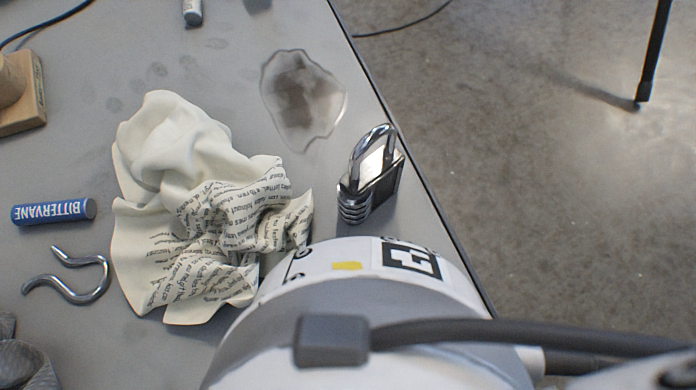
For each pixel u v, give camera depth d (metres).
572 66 1.398
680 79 1.364
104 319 0.265
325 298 0.087
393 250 0.134
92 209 0.289
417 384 0.064
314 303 0.086
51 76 0.344
